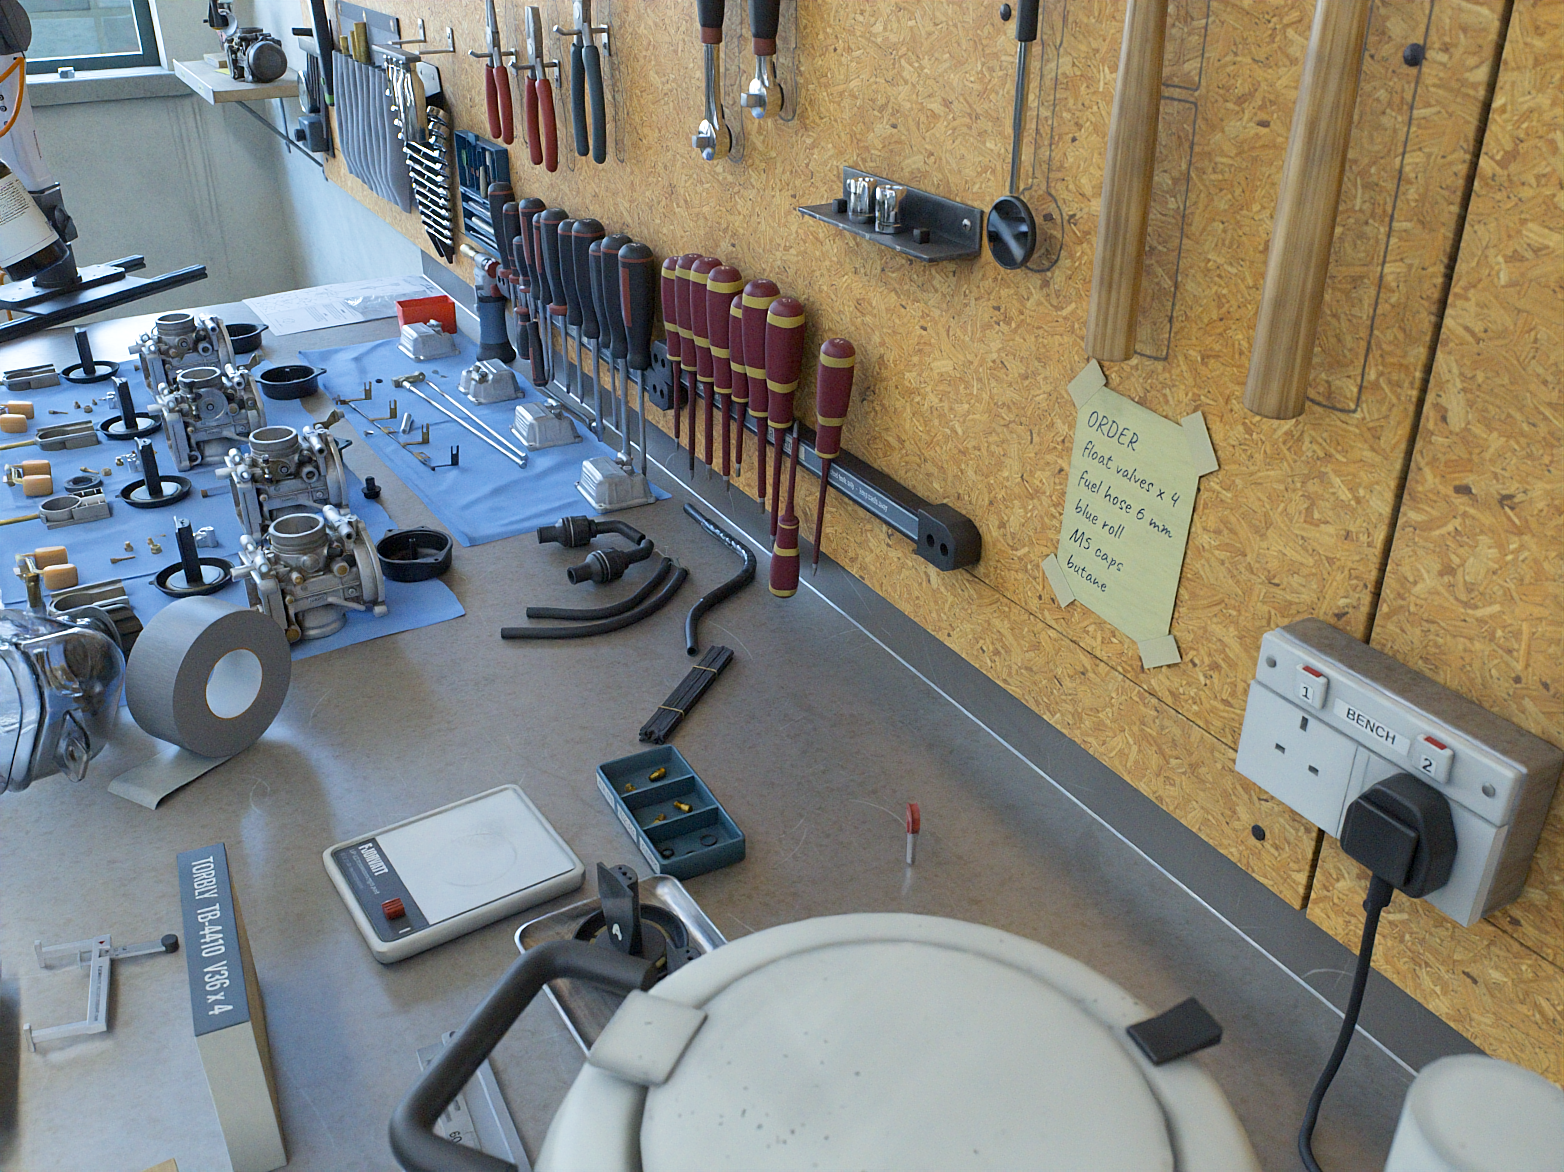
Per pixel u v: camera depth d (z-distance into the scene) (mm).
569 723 1074
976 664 1026
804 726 1069
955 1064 353
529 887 878
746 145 1150
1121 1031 374
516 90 1605
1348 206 648
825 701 1100
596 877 911
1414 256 624
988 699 1052
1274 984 821
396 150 2042
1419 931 713
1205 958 841
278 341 1932
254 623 1025
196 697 989
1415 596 667
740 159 1162
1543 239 569
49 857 931
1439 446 636
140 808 979
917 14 904
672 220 1312
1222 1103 357
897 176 968
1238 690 790
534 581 1285
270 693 1055
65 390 1755
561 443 1575
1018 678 982
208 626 985
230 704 1042
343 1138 725
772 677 1133
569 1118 354
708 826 952
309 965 839
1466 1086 282
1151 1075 361
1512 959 666
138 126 3112
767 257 1164
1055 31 794
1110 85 766
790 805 980
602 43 1353
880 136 975
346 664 1154
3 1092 751
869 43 960
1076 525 882
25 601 1254
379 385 1764
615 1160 338
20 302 1997
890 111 957
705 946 846
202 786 1002
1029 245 826
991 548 974
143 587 1277
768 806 979
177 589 1257
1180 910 880
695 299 1214
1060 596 913
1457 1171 265
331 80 2319
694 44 1189
